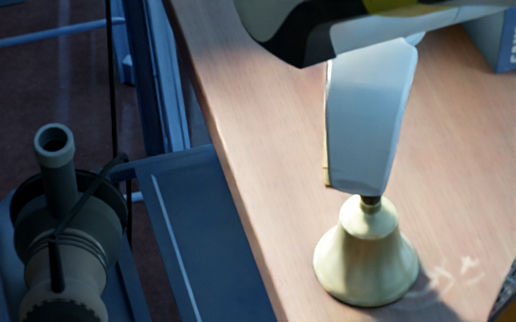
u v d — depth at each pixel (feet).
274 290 3.735
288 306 3.679
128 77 9.373
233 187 4.016
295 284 3.727
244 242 5.200
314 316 3.658
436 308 3.676
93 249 4.753
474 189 3.949
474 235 3.839
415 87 4.215
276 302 3.739
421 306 3.680
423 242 3.822
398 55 3.082
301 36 2.507
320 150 4.045
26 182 4.876
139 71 8.385
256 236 3.840
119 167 5.429
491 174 3.986
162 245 5.176
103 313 4.646
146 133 8.792
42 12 9.903
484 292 3.710
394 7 2.149
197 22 4.402
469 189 3.949
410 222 3.869
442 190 3.946
